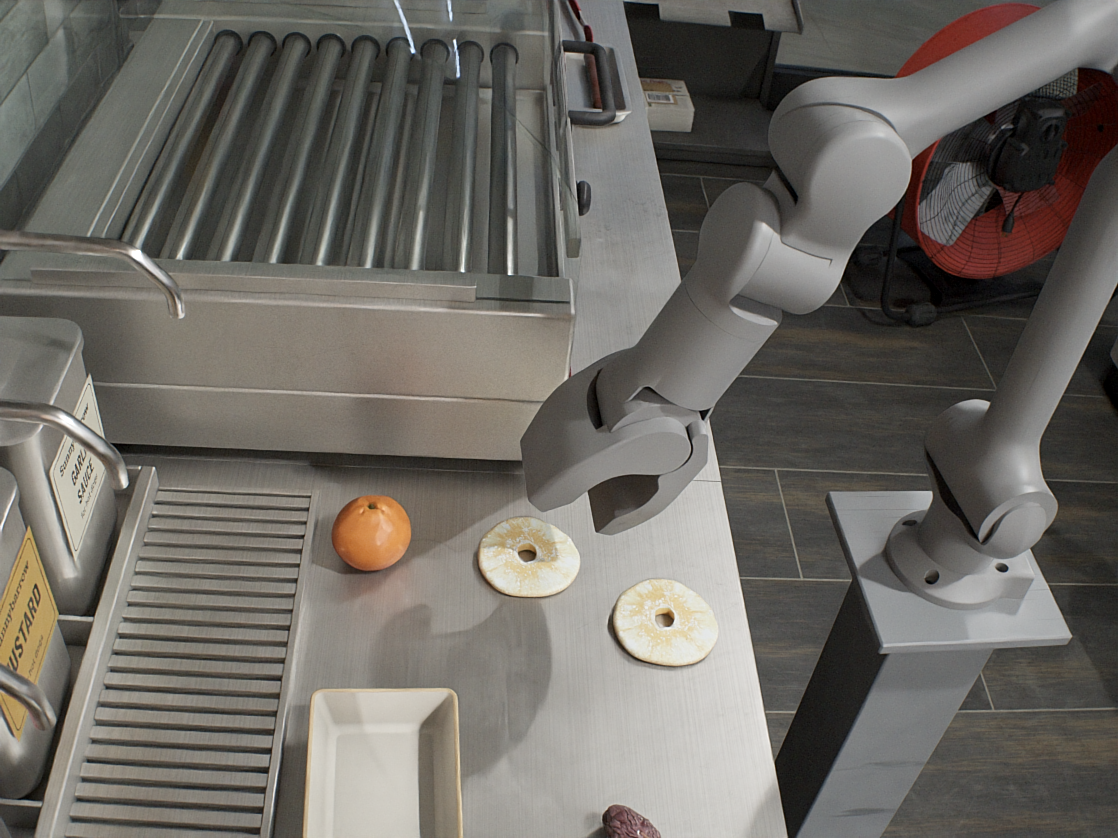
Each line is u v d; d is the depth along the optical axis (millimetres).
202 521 859
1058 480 2456
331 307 825
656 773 753
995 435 833
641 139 1408
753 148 3319
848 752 1051
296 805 709
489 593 854
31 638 667
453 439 917
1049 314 760
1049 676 2046
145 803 692
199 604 801
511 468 955
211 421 894
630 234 1241
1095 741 1943
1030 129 2531
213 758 711
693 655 820
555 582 859
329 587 843
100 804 677
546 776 744
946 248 2918
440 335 846
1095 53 619
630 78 1538
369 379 872
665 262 1207
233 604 804
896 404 2595
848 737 1033
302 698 769
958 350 2778
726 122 3428
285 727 739
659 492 780
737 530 2253
